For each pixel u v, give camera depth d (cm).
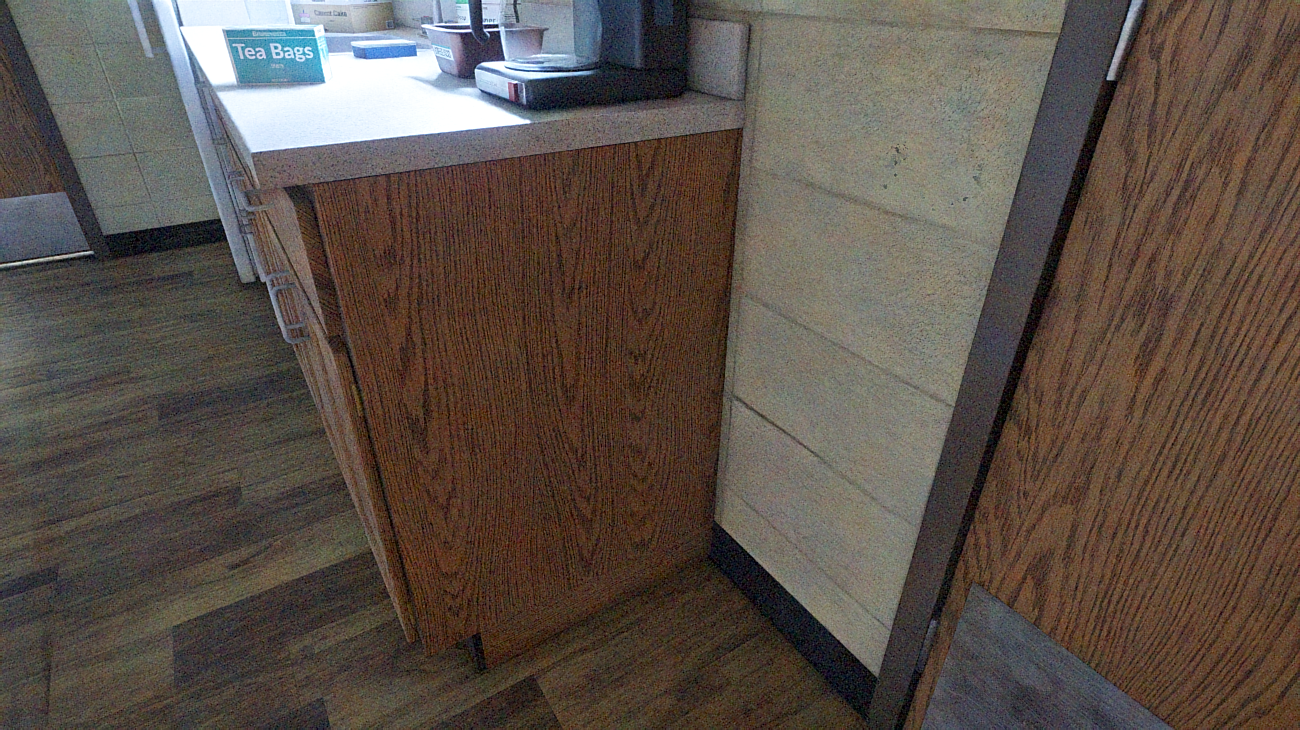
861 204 84.7
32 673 117.7
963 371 78.7
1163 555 65.7
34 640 123.5
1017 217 67.3
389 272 79.6
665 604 131.7
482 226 83.4
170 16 210.3
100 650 121.8
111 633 124.9
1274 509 57.1
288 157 68.8
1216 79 52.8
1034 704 83.2
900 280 82.8
